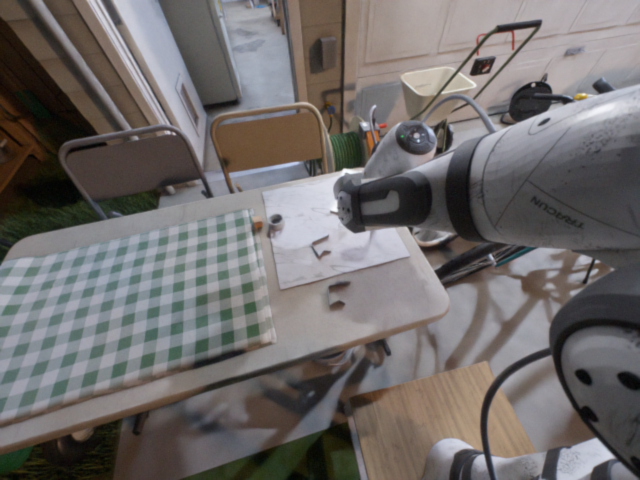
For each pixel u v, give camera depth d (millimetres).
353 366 1214
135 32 1431
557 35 2029
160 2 2063
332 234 758
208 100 2711
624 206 130
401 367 1204
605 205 136
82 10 1163
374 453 568
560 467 294
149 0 1744
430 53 1875
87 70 1294
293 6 1348
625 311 96
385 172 466
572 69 2318
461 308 1363
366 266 688
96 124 1544
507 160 185
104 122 1547
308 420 1095
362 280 667
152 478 1002
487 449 242
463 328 1301
